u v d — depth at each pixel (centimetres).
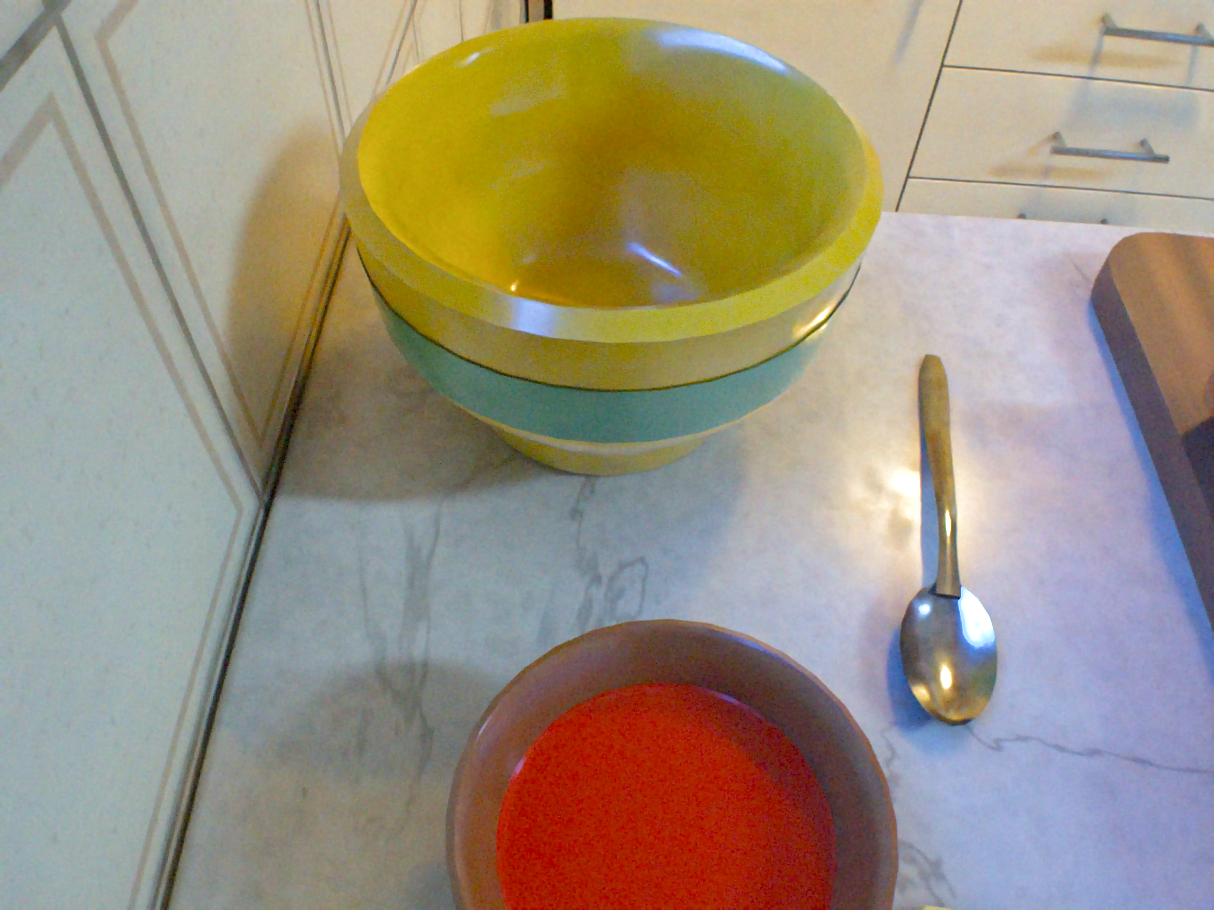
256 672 23.7
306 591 25.2
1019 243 35.0
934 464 27.5
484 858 17.8
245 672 23.7
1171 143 117.6
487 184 29.1
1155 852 20.9
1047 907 20.2
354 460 28.0
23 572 15.2
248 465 25.9
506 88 27.6
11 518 14.8
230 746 22.4
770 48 110.5
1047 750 22.6
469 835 17.4
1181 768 22.2
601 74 28.2
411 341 22.6
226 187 23.5
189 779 22.1
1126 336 30.4
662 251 30.5
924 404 29.4
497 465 28.0
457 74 26.2
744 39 109.8
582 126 29.4
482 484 27.5
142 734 19.6
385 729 22.8
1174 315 30.3
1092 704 23.3
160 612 20.5
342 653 24.1
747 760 19.7
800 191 26.3
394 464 27.9
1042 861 20.8
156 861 20.2
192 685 22.3
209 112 22.2
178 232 20.9
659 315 19.4
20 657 15.1
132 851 19.0
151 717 20.1
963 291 33.1
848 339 31.5
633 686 20.7
